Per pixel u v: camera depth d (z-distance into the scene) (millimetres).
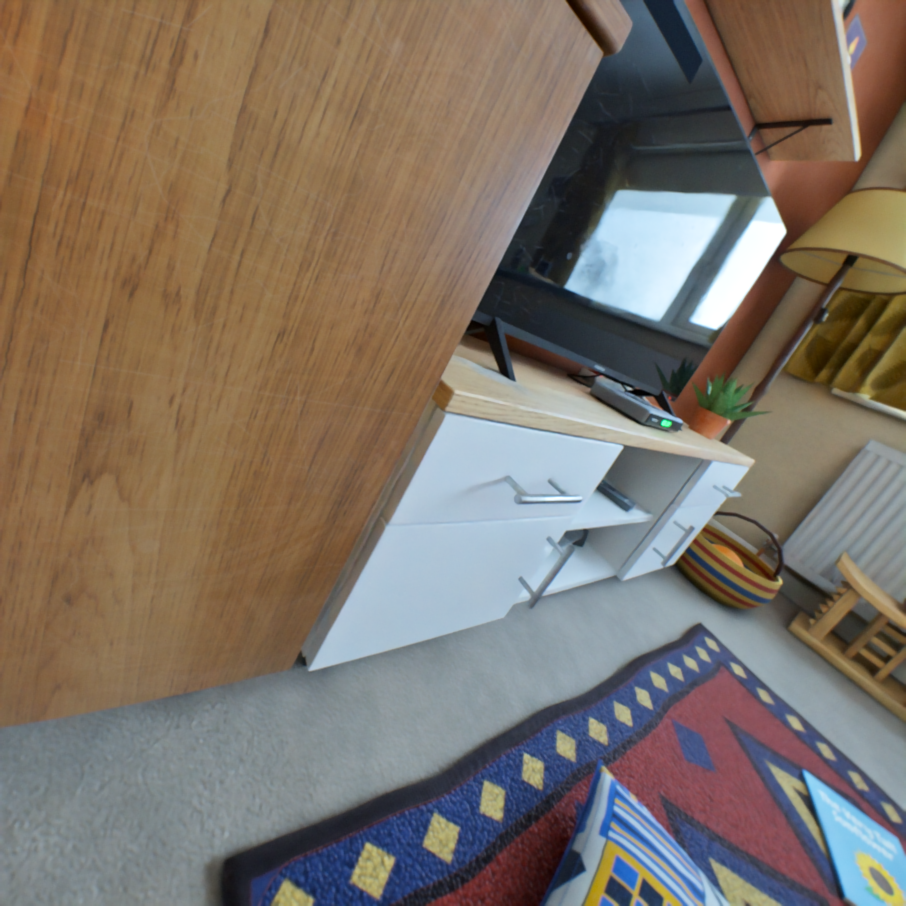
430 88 191
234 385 213
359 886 317
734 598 1088
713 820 493
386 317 239
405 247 223
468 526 454
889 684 999
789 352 1324
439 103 196
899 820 576
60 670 243
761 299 1562
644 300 743
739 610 1149
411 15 173
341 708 467
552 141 237
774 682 866
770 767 616
